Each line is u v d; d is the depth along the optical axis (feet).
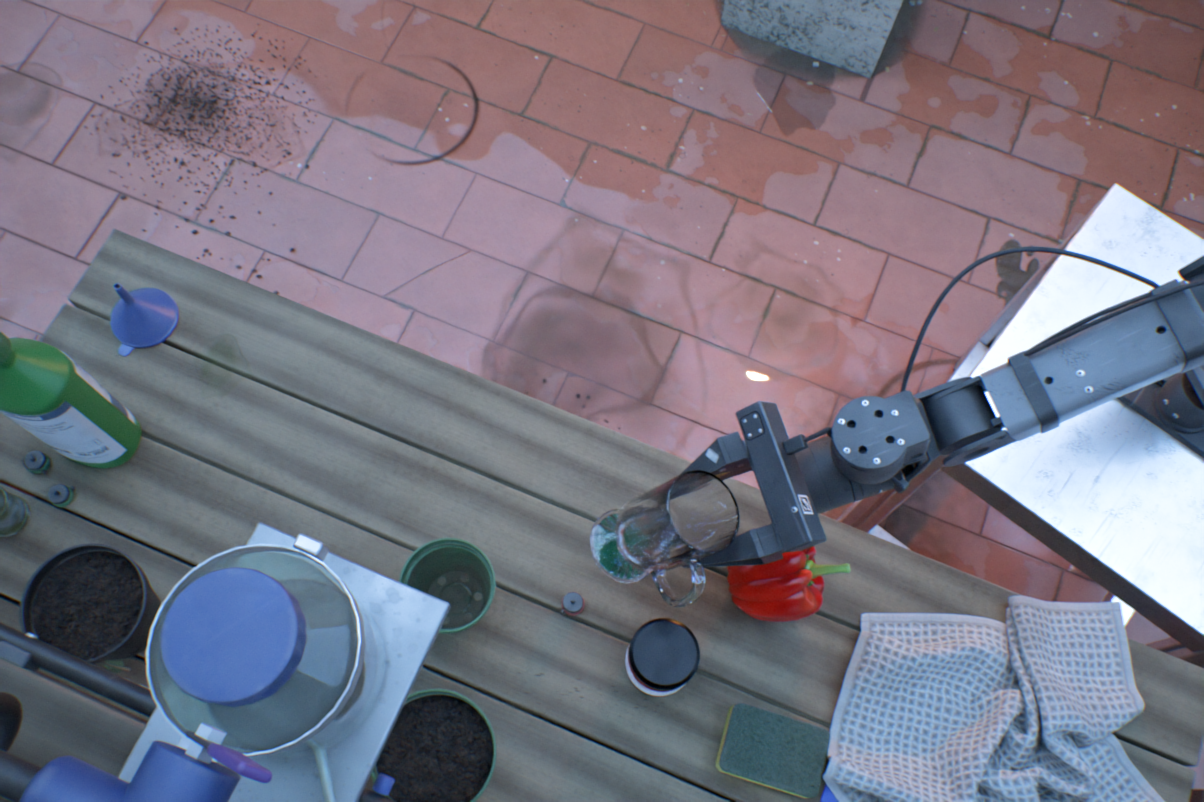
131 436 3.557
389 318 5.983
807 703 3.413
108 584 3.215
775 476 2.825
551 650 3.443
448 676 3.835
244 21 6.649
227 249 6.098
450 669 3.412
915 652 3.387
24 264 6.024
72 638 3.158
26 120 6.348
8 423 3.647
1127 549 3.791
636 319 6.029
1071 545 3.822
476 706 3.077
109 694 2.390
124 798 1.445
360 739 2.168
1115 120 6.603
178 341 3.771
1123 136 6.562
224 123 6.381
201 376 3.730
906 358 6.001
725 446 3.025
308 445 3.656
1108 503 3.848
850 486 2.972
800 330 6.040
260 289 3.851
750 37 6.725
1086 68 6.732
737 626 3.490
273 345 3.778
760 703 3.407
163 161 6.285
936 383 5.954
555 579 3.524
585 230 6.217
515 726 3.360
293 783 2.135
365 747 2.163
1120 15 6.886
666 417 5.833
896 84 6.642
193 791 1.436
